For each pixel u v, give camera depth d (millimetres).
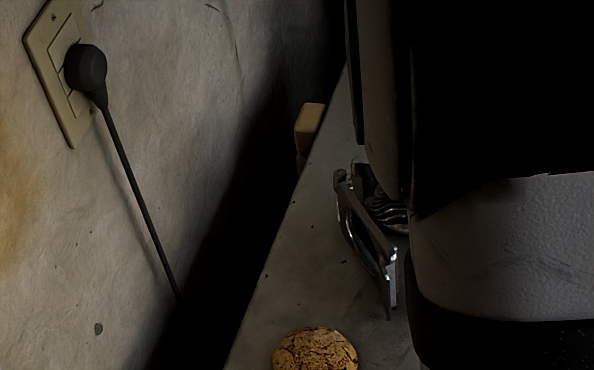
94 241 762
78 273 746
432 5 136
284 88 1174
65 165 694
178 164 897
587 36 130
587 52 131
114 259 804
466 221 154
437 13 135
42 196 671
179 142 889
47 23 623
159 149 849
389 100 146
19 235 652
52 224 692
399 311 755
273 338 780
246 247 1151
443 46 136
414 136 146
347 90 947
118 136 715
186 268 970
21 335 680
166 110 847
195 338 965
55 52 637
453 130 143
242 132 1055
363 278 788
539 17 131
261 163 1144
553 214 145
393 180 160
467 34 135
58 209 696
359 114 162
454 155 147
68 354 756
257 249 1196
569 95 135
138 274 858
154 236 818
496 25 134
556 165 145
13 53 603
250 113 1069
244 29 998
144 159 822
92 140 726
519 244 149
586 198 143
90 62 641
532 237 148
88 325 781
